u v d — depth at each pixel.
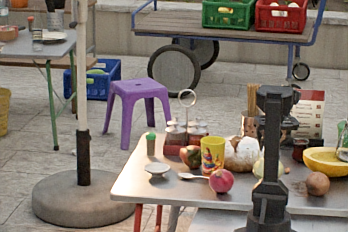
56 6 5.864
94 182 3.892
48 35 4.783
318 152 2.875
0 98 4.687
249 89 3.061
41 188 3.833
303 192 2.750
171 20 5.743
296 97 2.584
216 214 2.680
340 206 2.646
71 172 4.016
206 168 2.833
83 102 3.743
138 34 5.519
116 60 5.769
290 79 5.381
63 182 3.891
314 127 3.117
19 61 5.170
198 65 5.434
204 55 6.108
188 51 5.419
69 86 5.456
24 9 5.878
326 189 2.694
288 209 2.651
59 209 3.683
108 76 5.400
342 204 2.660
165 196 2.711
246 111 3.137
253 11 5.607
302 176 2.879
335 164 2.799
